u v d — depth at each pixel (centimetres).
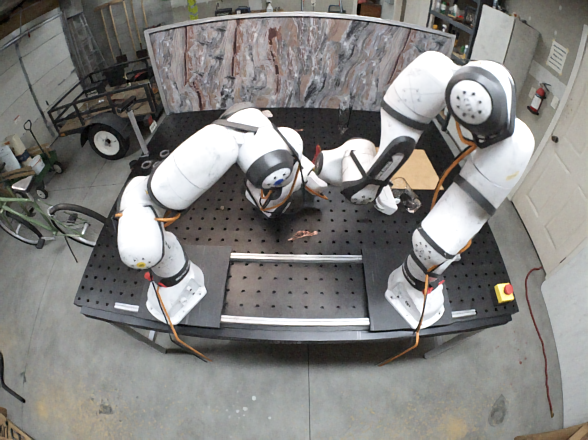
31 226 168.4
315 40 123.7
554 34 111.1
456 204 48.4
